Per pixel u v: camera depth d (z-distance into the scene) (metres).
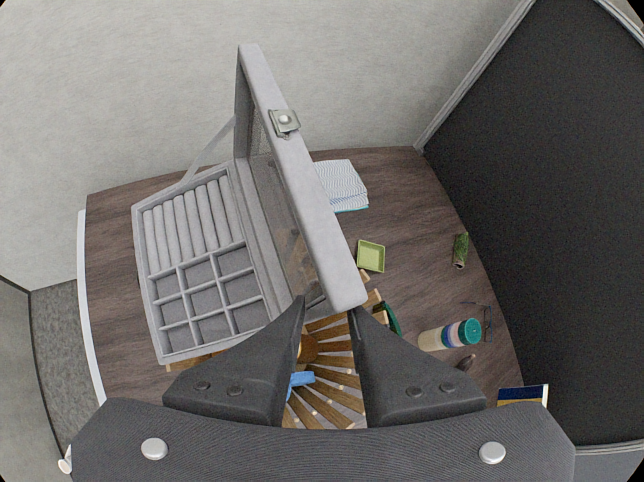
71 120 0.460
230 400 0.056
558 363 0.608
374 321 0.110
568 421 0.513
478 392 0.054
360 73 0.751
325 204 0.125
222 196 0.296
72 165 0.585
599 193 0.440
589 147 0.435
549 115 0.528
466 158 0.888
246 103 0.215
